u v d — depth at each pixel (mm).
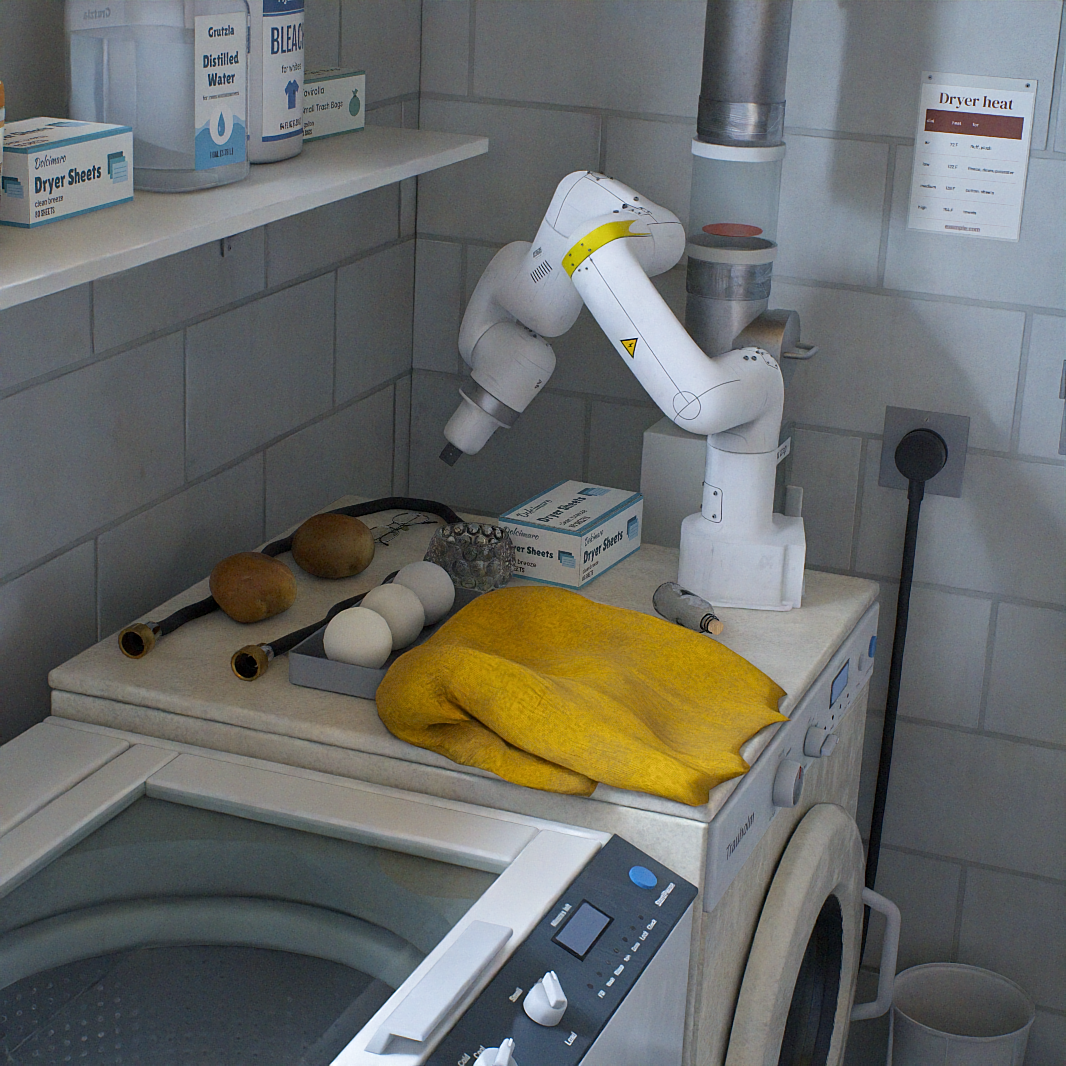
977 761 3125
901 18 2876
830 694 2398
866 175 2949
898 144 2924
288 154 2388
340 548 2469
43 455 2376
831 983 2566
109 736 2156
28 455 2348
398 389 3242
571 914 1864
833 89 2933
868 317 3003
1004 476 2996
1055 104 2839
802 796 2361
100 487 2496
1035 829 3122
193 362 2653
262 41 2311
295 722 2129
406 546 2637
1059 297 2902
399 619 2265
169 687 2192
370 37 2971
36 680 2433
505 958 1779
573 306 2568
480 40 3093
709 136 2653
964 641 3082
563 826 2010
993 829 3145
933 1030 2968
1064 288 2897
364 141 2545
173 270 2574
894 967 2600
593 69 3046
